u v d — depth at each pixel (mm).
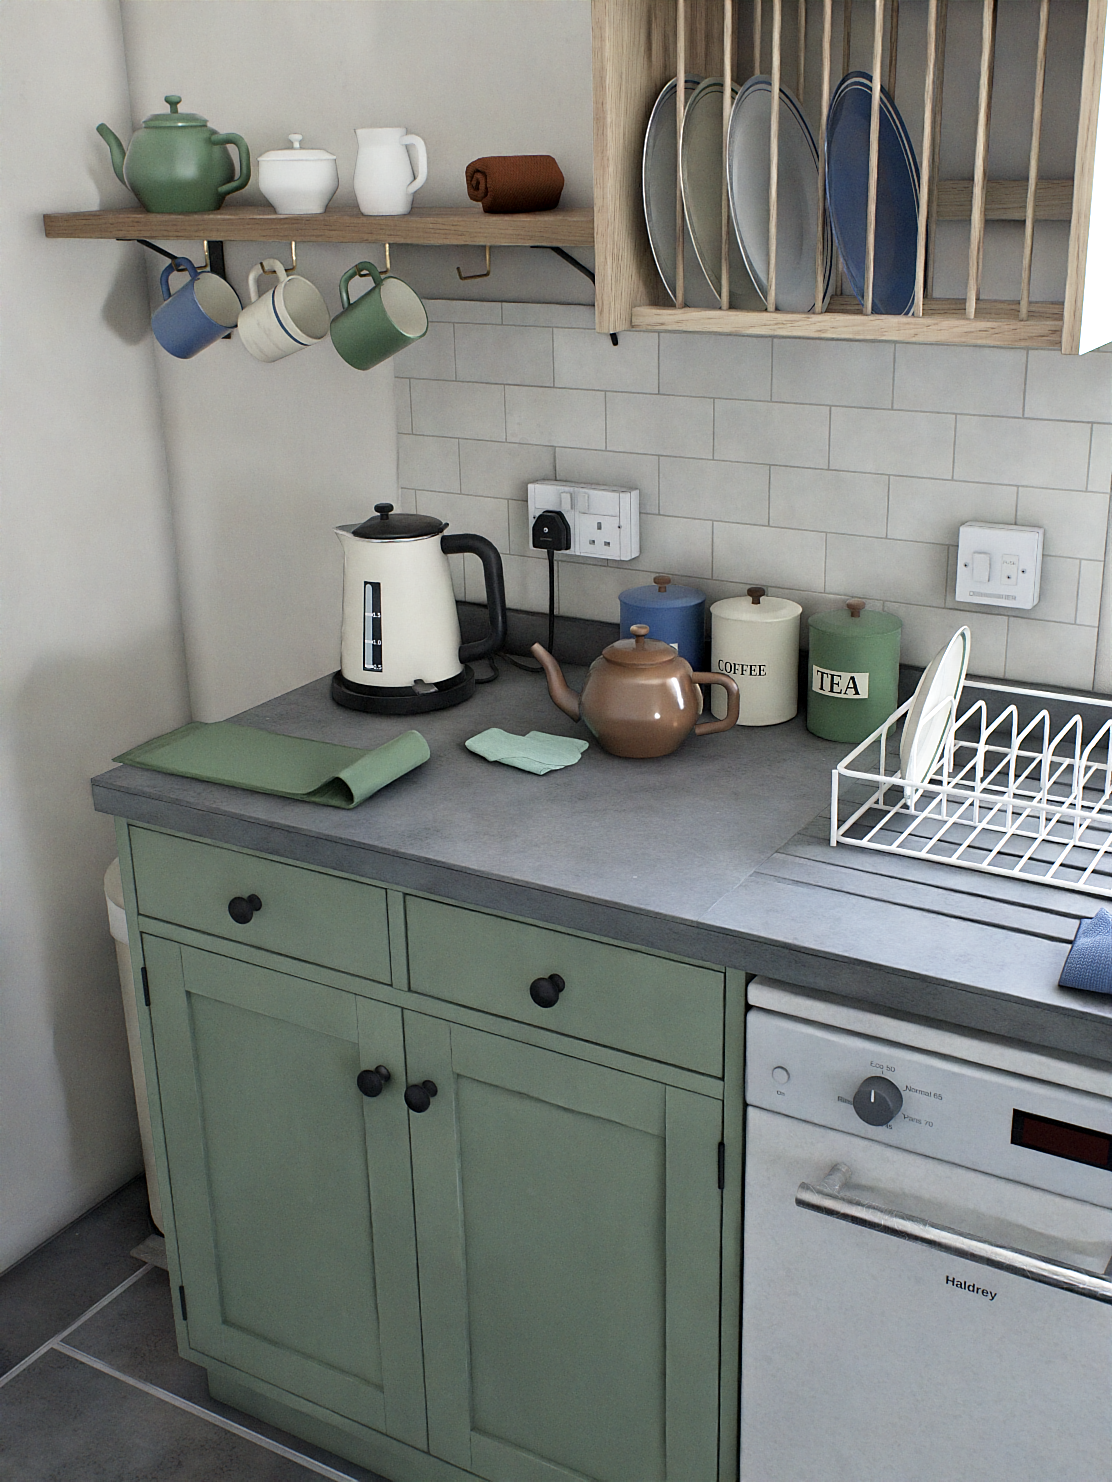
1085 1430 1476
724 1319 1669
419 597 2037
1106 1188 1388
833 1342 1591
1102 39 1416
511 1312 1837
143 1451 2151
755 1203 1589
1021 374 1827
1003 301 1749
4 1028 2426
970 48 1760
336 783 1821
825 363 1938
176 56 2289
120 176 2221
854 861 1621
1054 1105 1390
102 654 2477
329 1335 2012
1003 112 1762
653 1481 1803
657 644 1898
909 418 1906
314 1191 1946
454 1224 1830
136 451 2471
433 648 2059
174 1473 2114
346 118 2180
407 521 2053
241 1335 2089
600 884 1584
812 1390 1623
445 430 2239
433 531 2037
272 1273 2033
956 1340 1517
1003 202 1774
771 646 1957
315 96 2194
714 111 1766
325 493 2387
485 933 1678
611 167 1689
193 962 1921
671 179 1773
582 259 2067
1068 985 1368
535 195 1957
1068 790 1780
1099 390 1790
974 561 1875
